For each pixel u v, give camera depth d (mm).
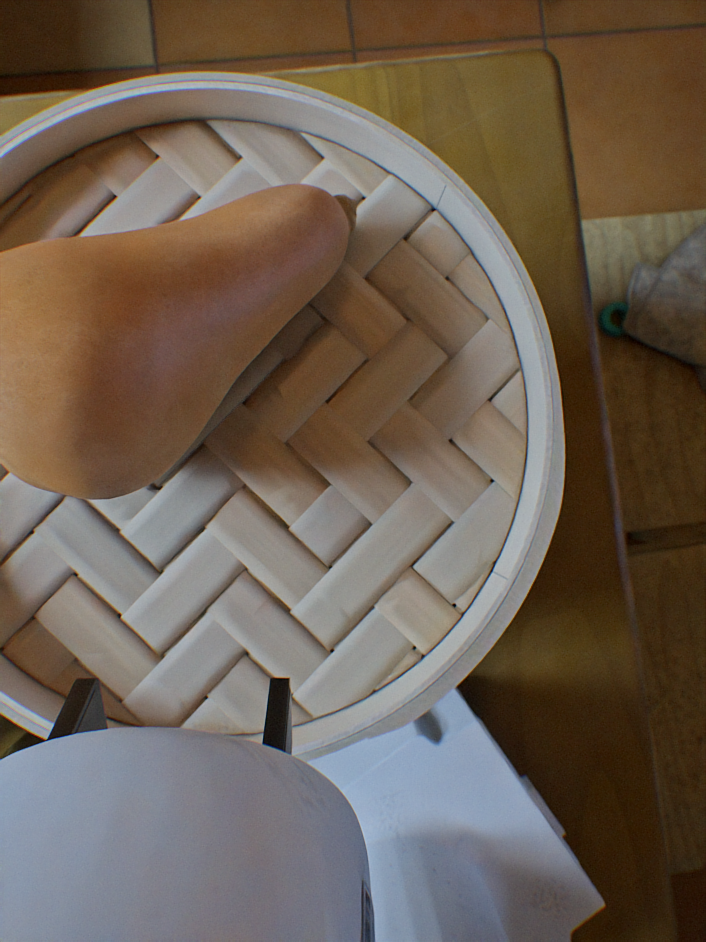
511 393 222
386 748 320
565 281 400
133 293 159
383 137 206
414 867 278
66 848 92
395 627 218
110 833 93
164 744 109
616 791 393
